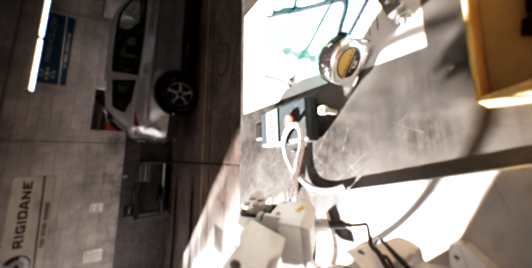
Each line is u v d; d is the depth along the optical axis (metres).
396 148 0.238
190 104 4.120
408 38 0.237
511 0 0.171
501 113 0.172
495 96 0.143
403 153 0.231
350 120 0.291
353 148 0.283
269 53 0.463
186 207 4.325
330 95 0.324
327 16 0.338
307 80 0.370
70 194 5.055
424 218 0.200
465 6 0.168
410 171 0.224
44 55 5.149
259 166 0.481
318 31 0.352
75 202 5.083
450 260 0.171
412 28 0.234
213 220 2.988
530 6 0.155
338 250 0.290
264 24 0.487
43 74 5.092
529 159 0.158
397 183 0.223
